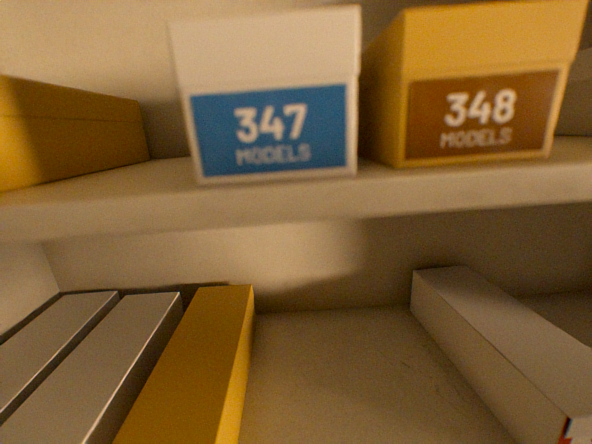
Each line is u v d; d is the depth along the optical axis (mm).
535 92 139
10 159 183
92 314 386
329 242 437
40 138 206
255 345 408
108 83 357
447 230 434
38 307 415
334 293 468
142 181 182
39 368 298
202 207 135
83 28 336
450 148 148
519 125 144
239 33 121
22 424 239
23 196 159
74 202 134
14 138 186
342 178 139
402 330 415
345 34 122
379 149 174
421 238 438
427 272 424
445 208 138
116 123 297
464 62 134
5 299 369
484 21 129
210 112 132
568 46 132
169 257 440
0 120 178
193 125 134
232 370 277
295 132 135
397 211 138
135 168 273
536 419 240
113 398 260
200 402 246
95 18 333
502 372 273
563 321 409
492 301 347
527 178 134
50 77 353
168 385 266
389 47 145
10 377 289
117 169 276
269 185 136
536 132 145
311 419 298
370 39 346
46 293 431
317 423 294
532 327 301
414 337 400
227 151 138
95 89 359
